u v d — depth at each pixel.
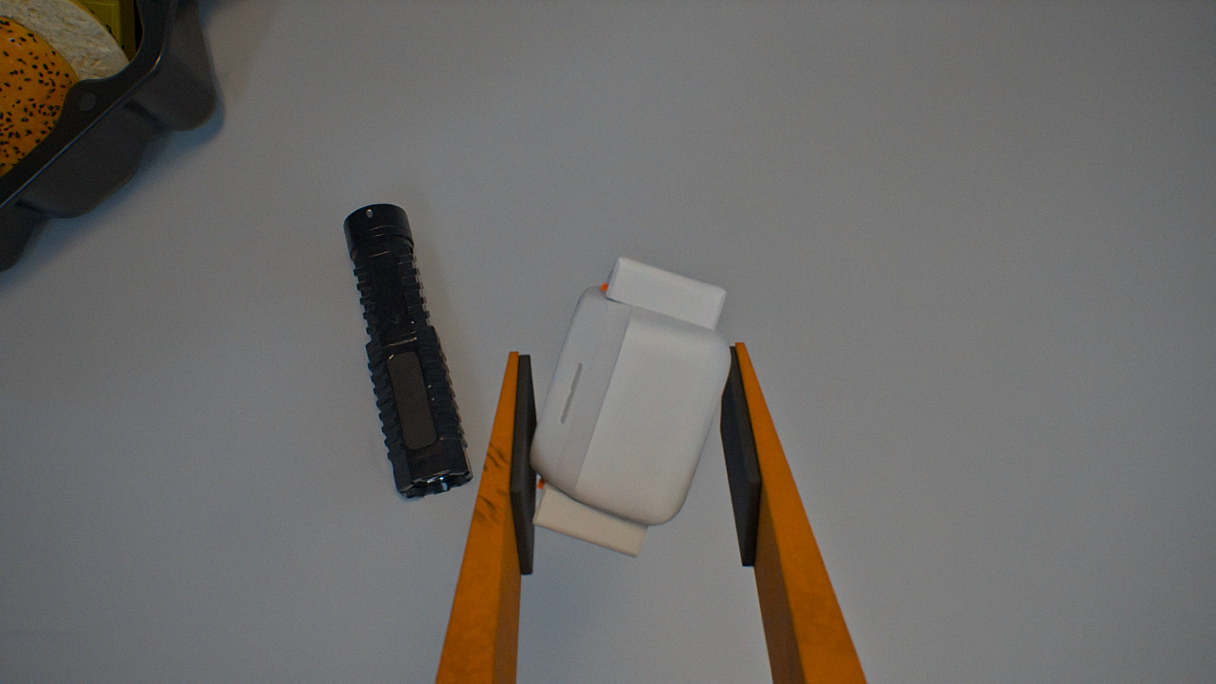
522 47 0.555
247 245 0.516
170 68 0.477
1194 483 0.459
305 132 0.539
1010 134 0.527
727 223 0.513
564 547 0.456
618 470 0.153
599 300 0.159
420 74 0.551
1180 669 0.430
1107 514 0.455
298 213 0.522
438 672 0.123
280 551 0.459
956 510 0.457
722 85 0.543
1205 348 0.482
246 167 0.532
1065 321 0.489
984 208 0.512
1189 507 0.455
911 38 0.550
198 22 0.529
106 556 0.460
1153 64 0.540
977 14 0.555
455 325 0.497
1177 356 0.481
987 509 0.457
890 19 0.555
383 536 0.460
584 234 0.513
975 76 0.540
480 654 0.125
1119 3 0.555
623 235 0.512
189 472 0.473
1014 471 0.463
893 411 0.475
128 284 0.510
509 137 0.535
